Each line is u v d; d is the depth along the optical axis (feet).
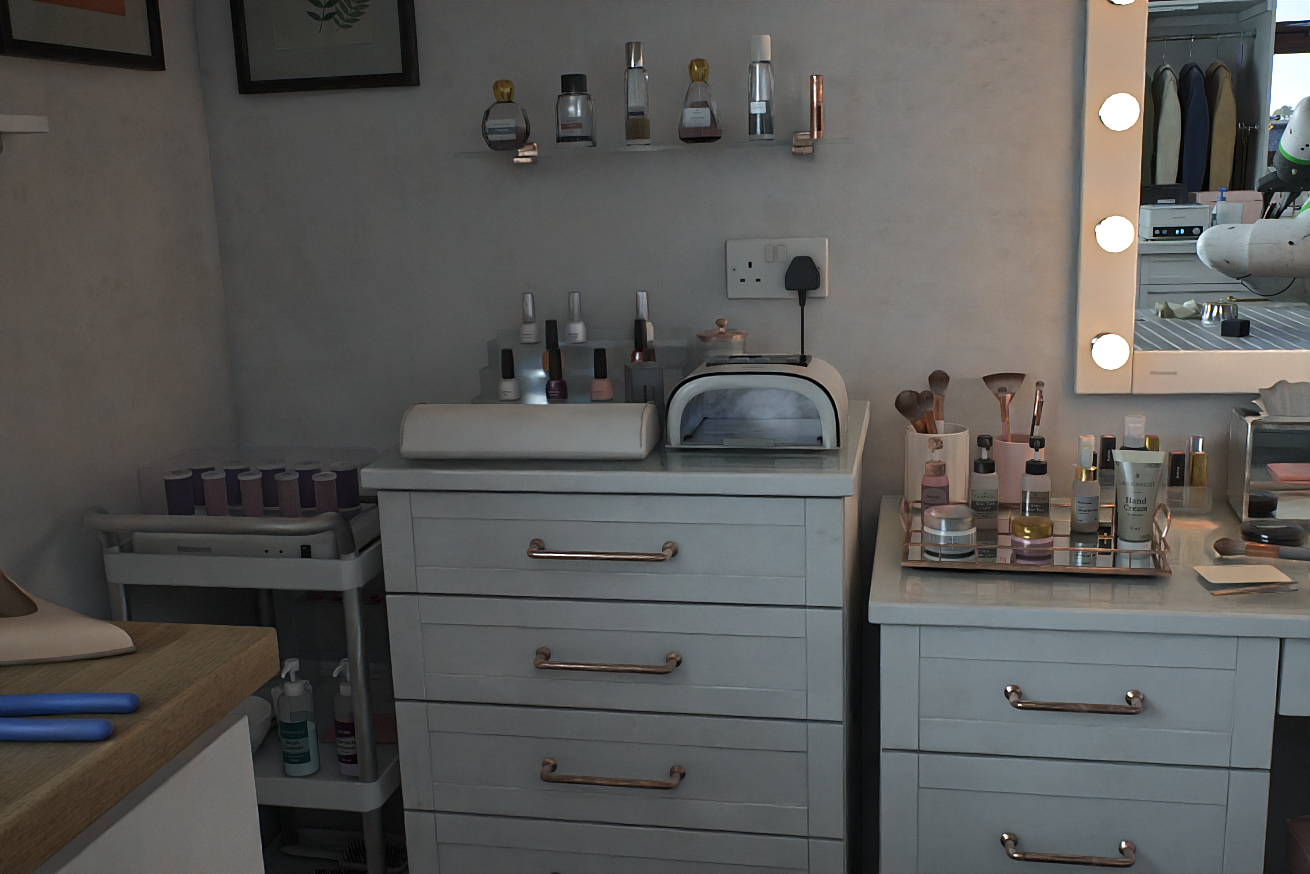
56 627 3.095
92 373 5.645
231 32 6.394
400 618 5.246
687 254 6.181
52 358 5.383
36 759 2.569
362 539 5.583
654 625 5.032
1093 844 4.811
